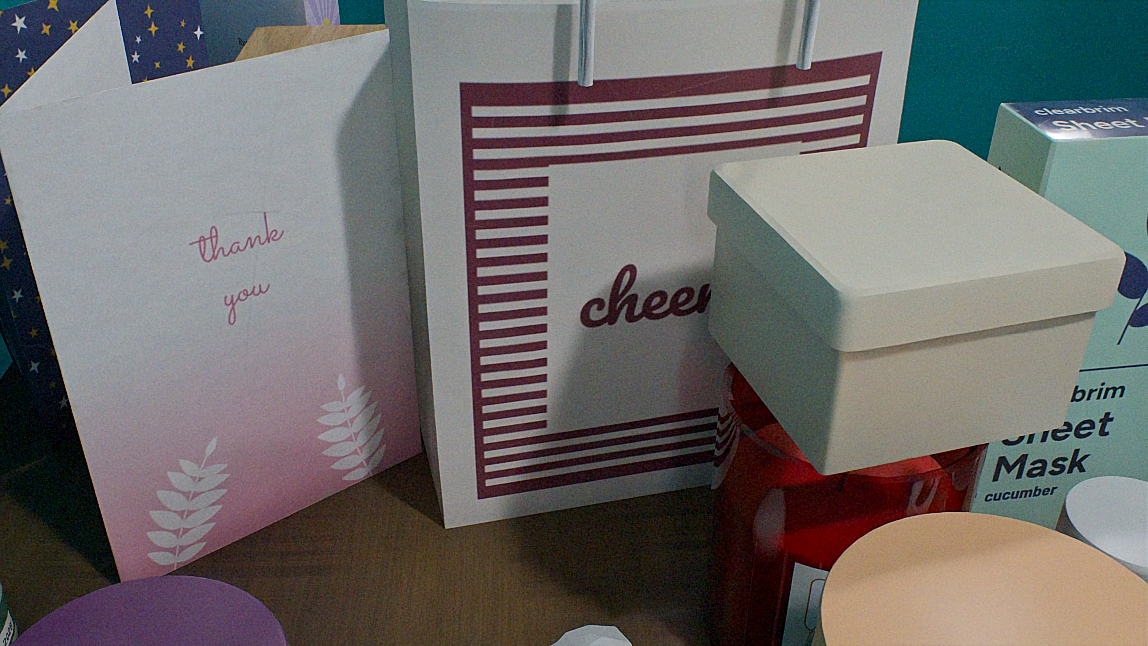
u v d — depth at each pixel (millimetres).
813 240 270
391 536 408
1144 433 380
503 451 398
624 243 362
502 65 318
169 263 342
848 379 262
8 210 403
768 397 301
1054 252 265
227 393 377
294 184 361
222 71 328
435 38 314
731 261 312
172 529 384
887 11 344
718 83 335
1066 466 383
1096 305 270
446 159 334
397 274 406
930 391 273
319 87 353
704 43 325
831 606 236
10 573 389
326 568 393
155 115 320
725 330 324
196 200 340
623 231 359
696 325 389
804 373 277
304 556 399
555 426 398
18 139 297
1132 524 312
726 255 315
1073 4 2054
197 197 340
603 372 390
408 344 424
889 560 249
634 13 314
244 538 407
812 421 277
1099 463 385
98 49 378
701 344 394
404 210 417
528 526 414
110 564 394
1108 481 329
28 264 417
